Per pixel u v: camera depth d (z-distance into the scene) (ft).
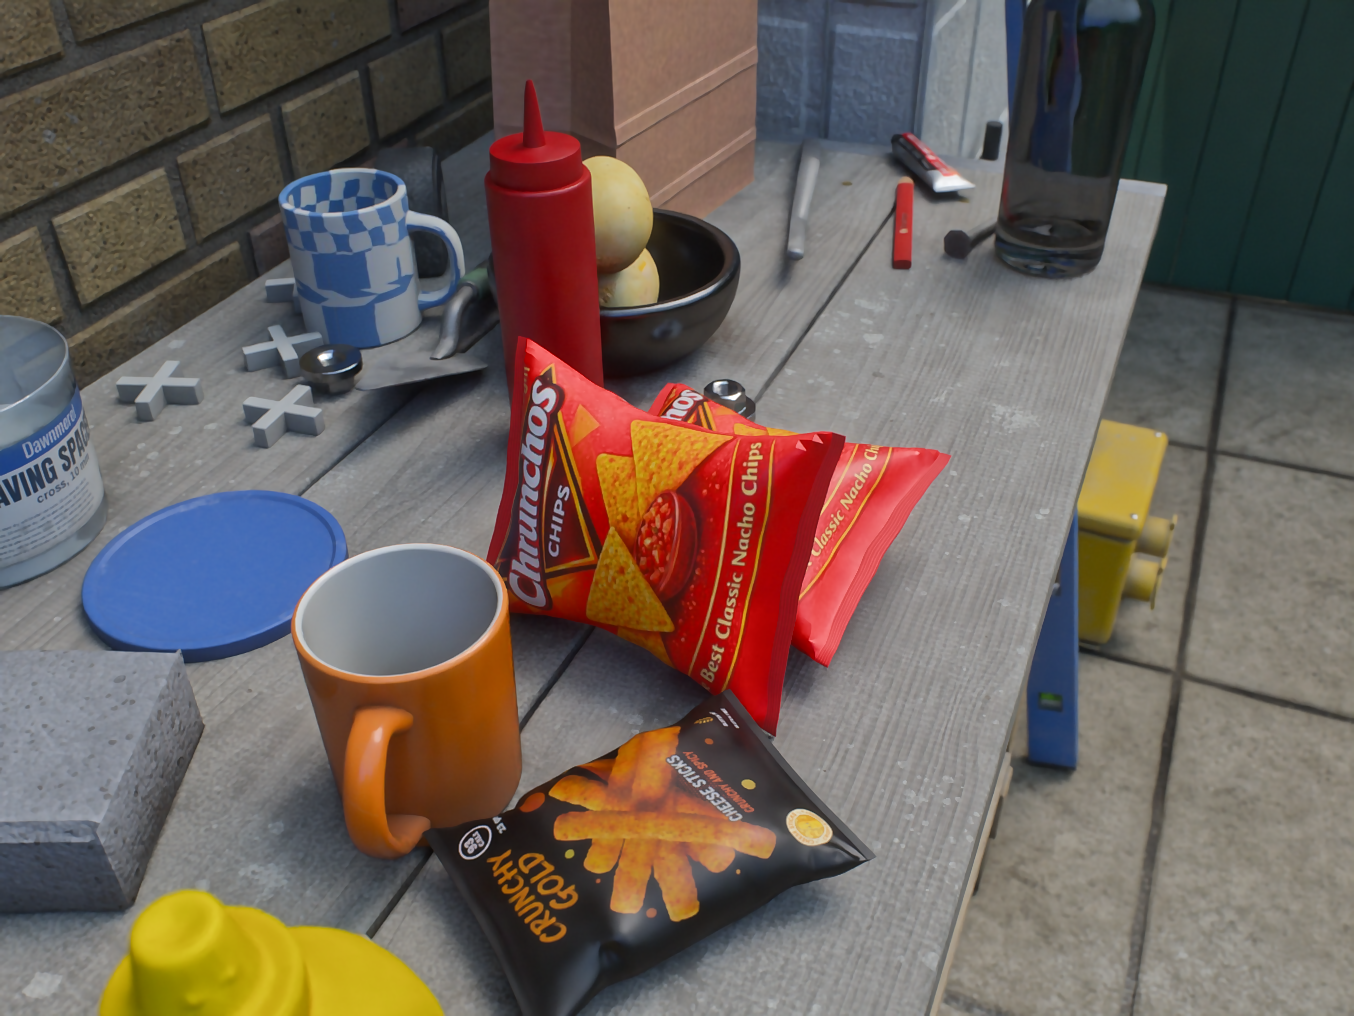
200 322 2.796
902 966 1.464
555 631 1.946
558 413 1.775
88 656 1.673
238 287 3.038
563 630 1.947
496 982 1.452
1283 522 6.505
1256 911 4.578
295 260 2.610
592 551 1.745
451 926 1.514
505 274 2.116
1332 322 8.272
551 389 1.792
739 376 2.578
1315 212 8.047
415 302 2.726
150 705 1.603
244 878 1.574
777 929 1.506
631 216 2.351
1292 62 7.616
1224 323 8.275
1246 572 6.174
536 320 2.142
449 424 2.439
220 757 1.740
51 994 1.445
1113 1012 4.266
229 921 0.802
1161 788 5.083
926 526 2.156
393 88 3.427
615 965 1.384
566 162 2.014
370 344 2.683
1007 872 4.740
